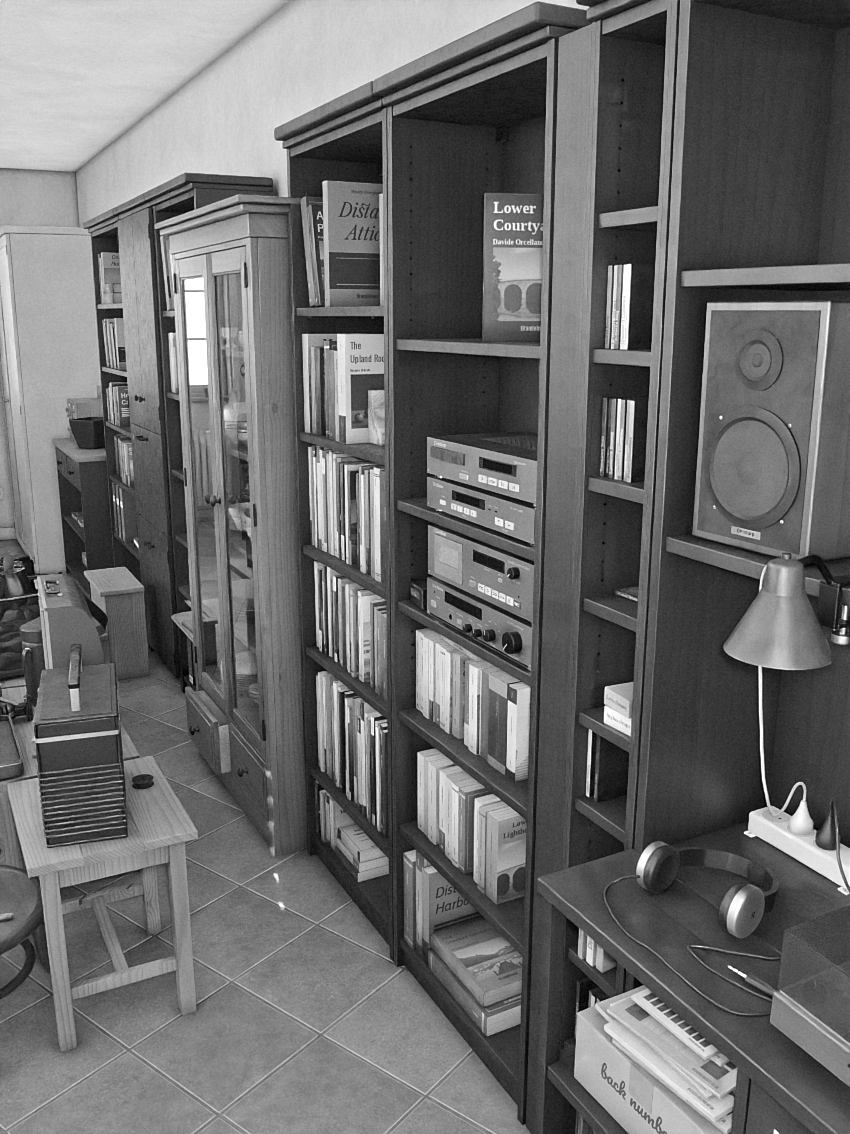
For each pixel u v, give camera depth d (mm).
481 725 2075
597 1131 1445
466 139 2107
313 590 2833
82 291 6032
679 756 1543
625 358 1467
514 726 1951
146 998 2375
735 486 1327
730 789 1616
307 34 3092
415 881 2402
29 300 5904
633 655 1709
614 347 1520
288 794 2982
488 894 2100
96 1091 2082
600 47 1427
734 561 1316
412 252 2105
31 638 2834
